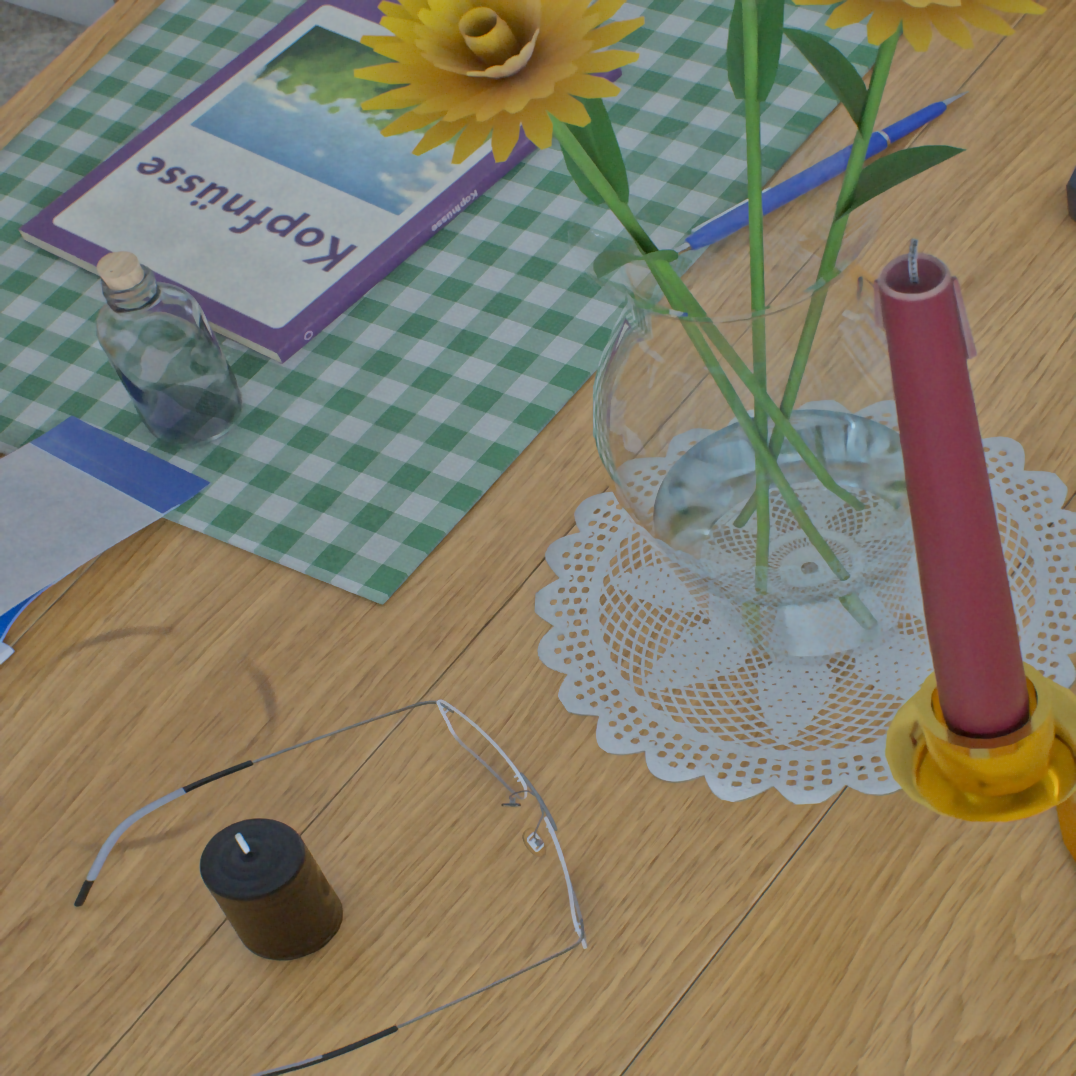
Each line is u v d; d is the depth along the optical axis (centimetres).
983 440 109.3
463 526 111.2
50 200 126.7
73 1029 99.8
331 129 125.3
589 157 79.0
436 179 122.2
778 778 101.4
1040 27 123.2
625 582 108.0
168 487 114.5
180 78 130.4
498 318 117.4
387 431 114.6
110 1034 99.5
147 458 115.8
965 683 70.7
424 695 106.5
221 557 112.3
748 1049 94.9
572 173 80.5
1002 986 94.7
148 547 113.3
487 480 112.0
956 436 62.6
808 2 72.4
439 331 117.6
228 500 113.7
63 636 111.2
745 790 101.2
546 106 72.9
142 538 113.6
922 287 59.1
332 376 117.1
